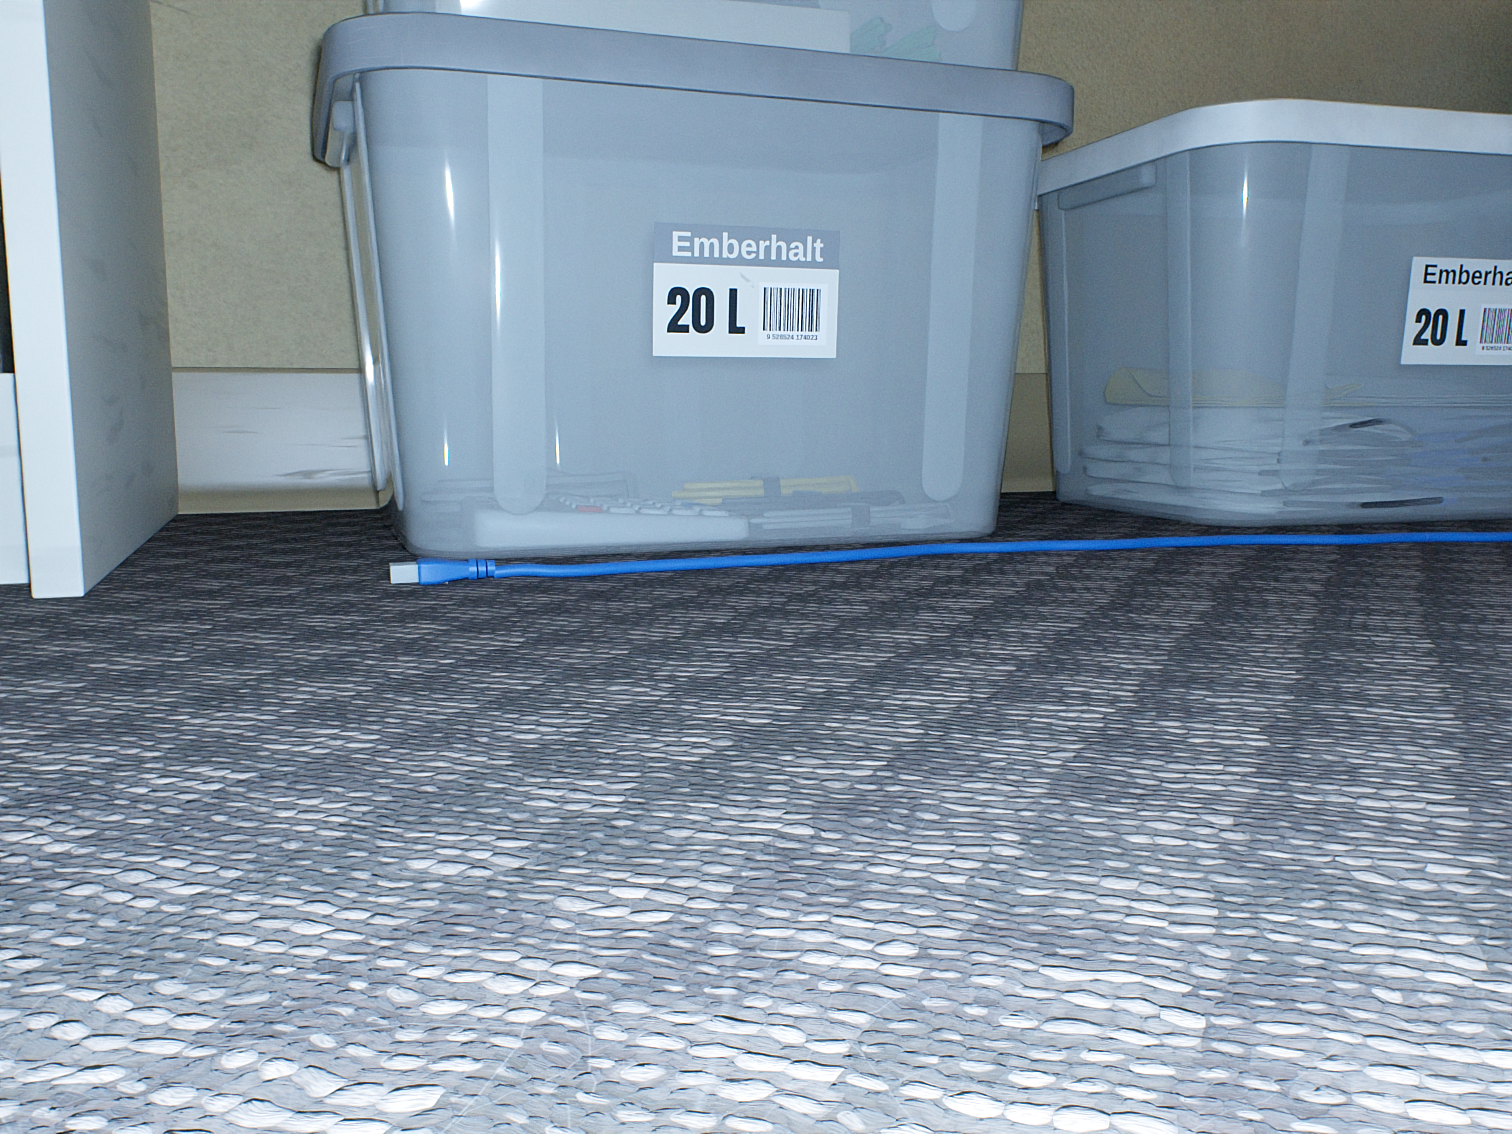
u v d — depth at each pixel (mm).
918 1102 148
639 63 601
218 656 400
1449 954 187
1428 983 178
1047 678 370
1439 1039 162
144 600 510
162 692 352
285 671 379
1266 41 1127
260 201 886
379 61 570
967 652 407
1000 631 444
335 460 920
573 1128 142
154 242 812
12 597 518
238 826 242
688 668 383
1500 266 806
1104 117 1086
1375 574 586
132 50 746
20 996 174
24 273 498
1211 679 368
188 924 197
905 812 251
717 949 188
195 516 867
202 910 203
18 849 230
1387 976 180
